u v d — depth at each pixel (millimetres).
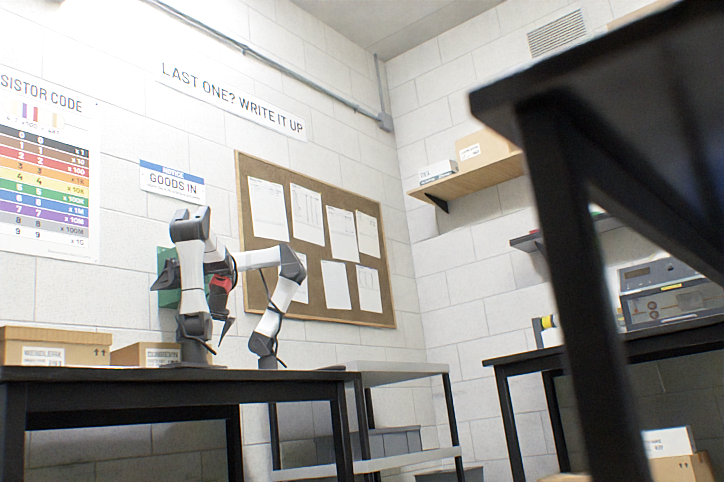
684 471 2441
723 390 2825
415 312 3739
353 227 3448
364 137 3815
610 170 694
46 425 1836
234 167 2860
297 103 3372
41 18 2286
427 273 3801
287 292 2146
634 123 638
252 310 2693
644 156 725
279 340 2793
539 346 3107
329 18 3763
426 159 3945
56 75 2271
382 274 3550
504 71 3736
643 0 3334
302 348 2895
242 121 2989
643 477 486
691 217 987
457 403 3546
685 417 2892
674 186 837
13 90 2124
